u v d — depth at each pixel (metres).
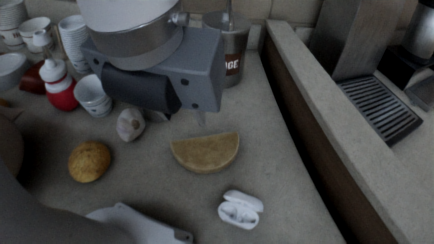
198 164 0.197
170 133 0.248
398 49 0.706
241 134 0.308
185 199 0.142
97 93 0.222
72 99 0.157
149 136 0.219
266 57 0.624
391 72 0.660
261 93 0.446
